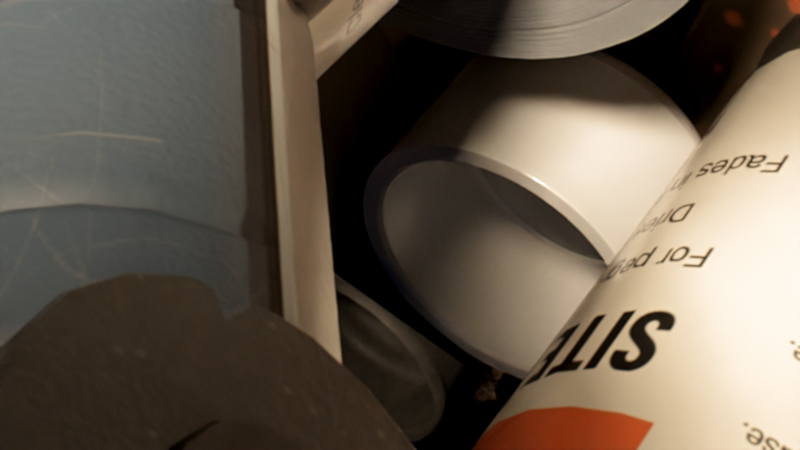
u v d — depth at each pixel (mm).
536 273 307
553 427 190
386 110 300
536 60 276
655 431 184
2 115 51
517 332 297
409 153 269
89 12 55
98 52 53
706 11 278
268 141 55
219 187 51
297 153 57
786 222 209
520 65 276
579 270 308
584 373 197
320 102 286
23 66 53
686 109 294
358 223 373
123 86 52
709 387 188
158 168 50
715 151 233
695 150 246
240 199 51
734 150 229
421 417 1605
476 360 379
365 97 295
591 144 263
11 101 51
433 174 299
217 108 53
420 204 297
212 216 50
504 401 383
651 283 208
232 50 56
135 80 53
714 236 211
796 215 210
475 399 1859
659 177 267
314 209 57
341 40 179
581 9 229
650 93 273
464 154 261
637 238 226
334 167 289
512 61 278
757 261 204
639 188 263
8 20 55
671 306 201
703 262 207
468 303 300
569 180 257
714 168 228
